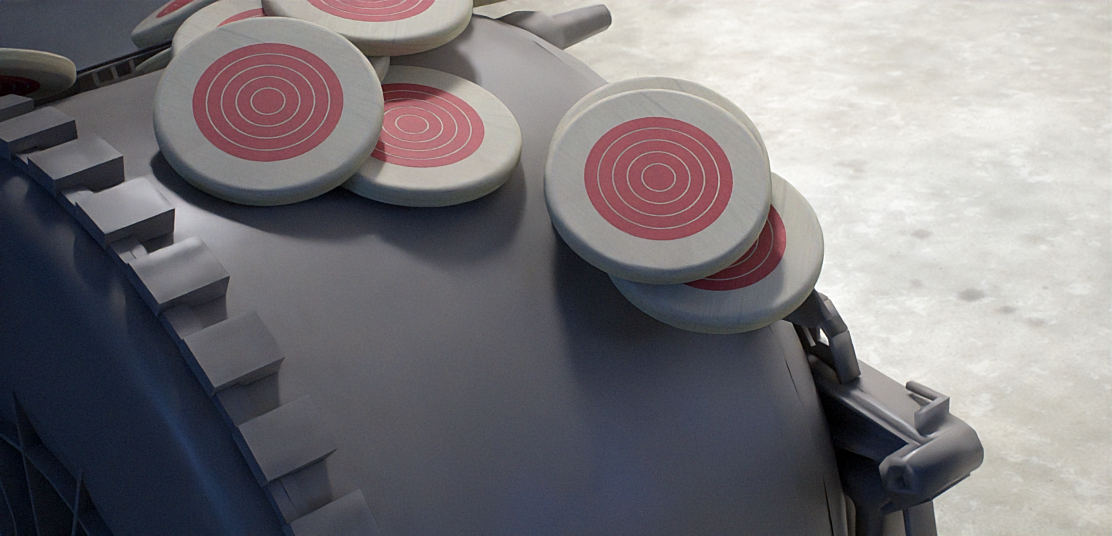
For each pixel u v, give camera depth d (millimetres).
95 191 818
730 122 876
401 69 909
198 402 755
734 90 2253
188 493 753
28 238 803
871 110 2176
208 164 825
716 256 837
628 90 895
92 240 793
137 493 794
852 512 971
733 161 864
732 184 857
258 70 855
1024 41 2341
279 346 781
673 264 834
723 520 869
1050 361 1659
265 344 764
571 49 2406
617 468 836
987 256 1841
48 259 794
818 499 911
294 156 830
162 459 760
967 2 2476
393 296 816
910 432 900
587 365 843
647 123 874
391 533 770
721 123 875
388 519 770
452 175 848
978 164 2030
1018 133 2095
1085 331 1701
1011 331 1710
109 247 784
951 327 1723
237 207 824
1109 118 2117
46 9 1577
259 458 739
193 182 825
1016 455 1532
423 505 781
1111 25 2374
